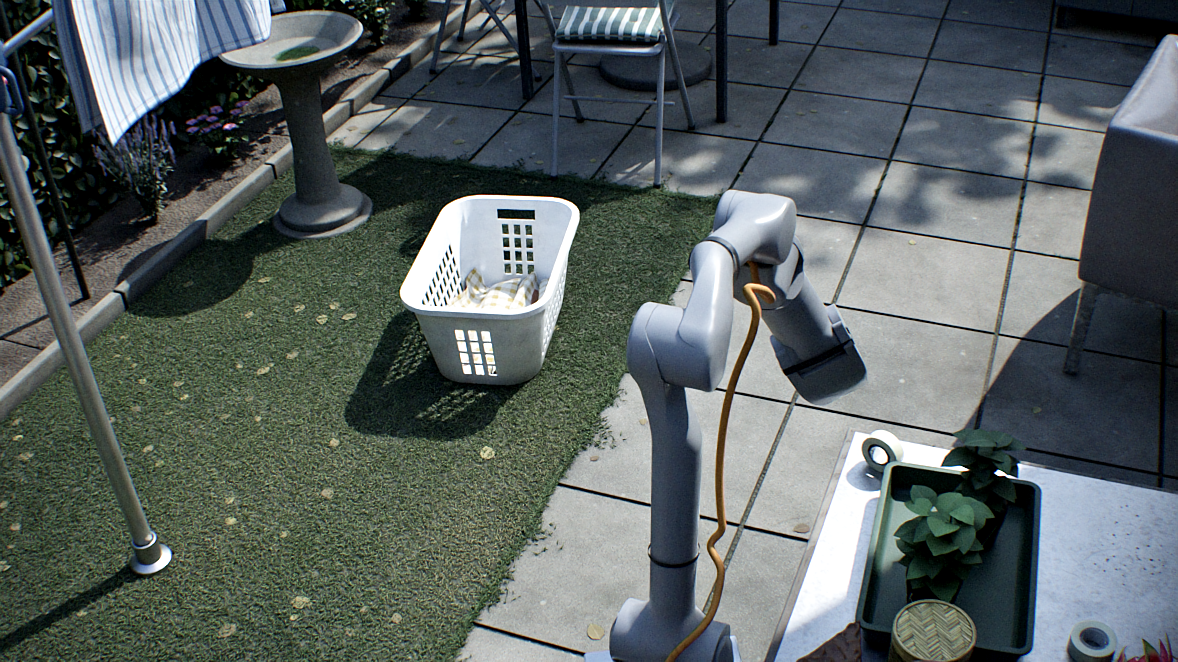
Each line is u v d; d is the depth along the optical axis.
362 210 4.006
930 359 3.194
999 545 1.477
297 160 3.867
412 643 2.527
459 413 3.139
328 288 3.659
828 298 3.451
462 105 4.645
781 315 1.287
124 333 3.534
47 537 2.835
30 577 2.725
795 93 4.560
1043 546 1.474
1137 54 4.747
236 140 4.310
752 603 2.558
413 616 2.582
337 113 4.547
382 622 2.579
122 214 4.098
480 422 3.104
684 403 1.069
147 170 4.279
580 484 2.895
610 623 2.540
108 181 4.127
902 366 3.178
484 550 2.737
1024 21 5.063
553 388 3.198
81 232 4.018
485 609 2.593
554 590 2.626
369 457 3.020
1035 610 1.392
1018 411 2.997
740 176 4.057
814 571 1.474
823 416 3.036
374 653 2.509
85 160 3.997
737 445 2.970
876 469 1.610
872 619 1.399
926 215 3.788
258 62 3.676
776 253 1.175
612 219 3.871
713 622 1.202
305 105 3.743
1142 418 2.937
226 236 3.958
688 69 4.667
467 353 3.154
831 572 1.470
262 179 4.183
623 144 4.295
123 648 2.543
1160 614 1.367
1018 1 5.259
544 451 2.992
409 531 2.793
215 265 3.813
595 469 2.934
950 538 1.308
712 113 4.457
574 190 4.046
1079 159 4.039
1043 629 1.368
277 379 3.305
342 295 3.622
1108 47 4.812
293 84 3.669
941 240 3.665
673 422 1.058
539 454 2.991
